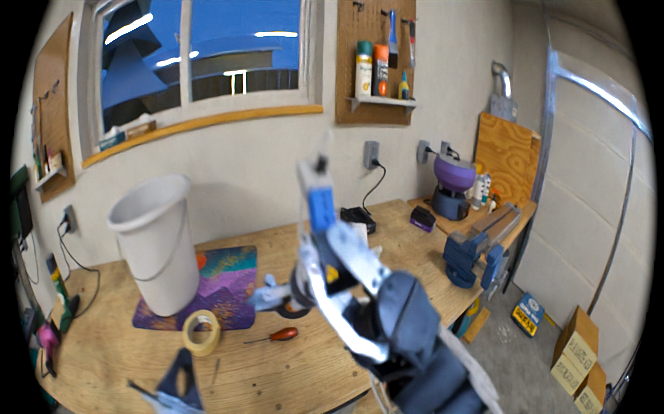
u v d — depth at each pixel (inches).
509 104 46.06
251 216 33.57
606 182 21.34
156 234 14.84
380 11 29.98
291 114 31.18
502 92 49.25
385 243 32.87
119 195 20.86
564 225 44.05
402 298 6.78
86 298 13.43
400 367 6.74
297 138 32.90
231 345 17.57
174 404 6.83
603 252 22.93
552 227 50.11
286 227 35.51
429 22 35.61
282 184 34.30
